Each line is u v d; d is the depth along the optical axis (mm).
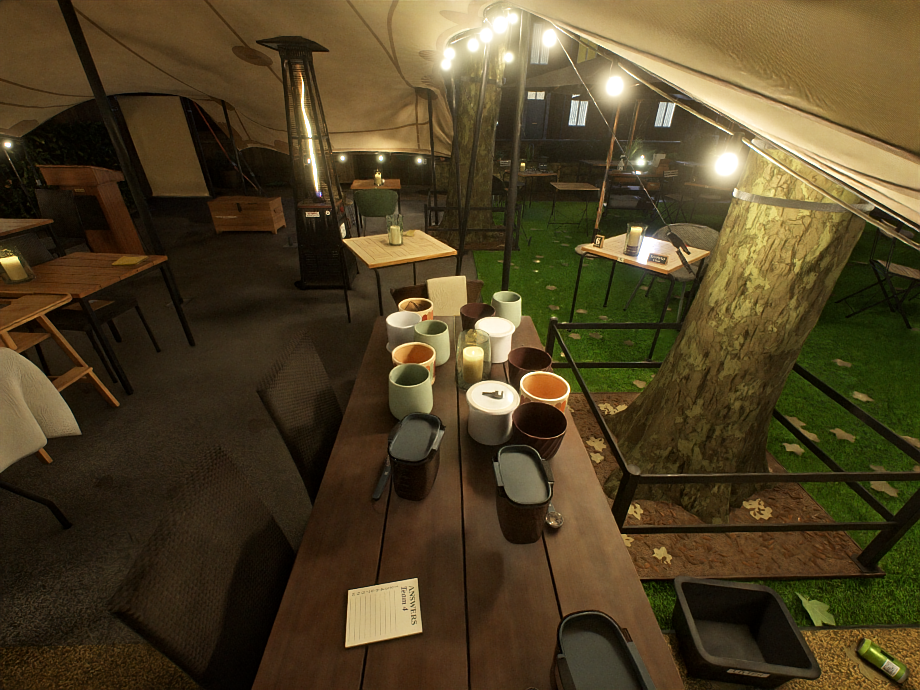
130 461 2118
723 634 1440
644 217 7372
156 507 1876
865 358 3135
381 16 3312
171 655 736
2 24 3660
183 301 3863
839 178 917
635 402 2215
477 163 5327
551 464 1153
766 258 1399
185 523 820
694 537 1762
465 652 748
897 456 2219
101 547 1701
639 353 3165
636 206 7391
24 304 1999
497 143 13979
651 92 5084
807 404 2619
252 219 5941
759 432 1751
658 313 3814
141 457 2144
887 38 384
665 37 647
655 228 6669
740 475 1361
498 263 5034
